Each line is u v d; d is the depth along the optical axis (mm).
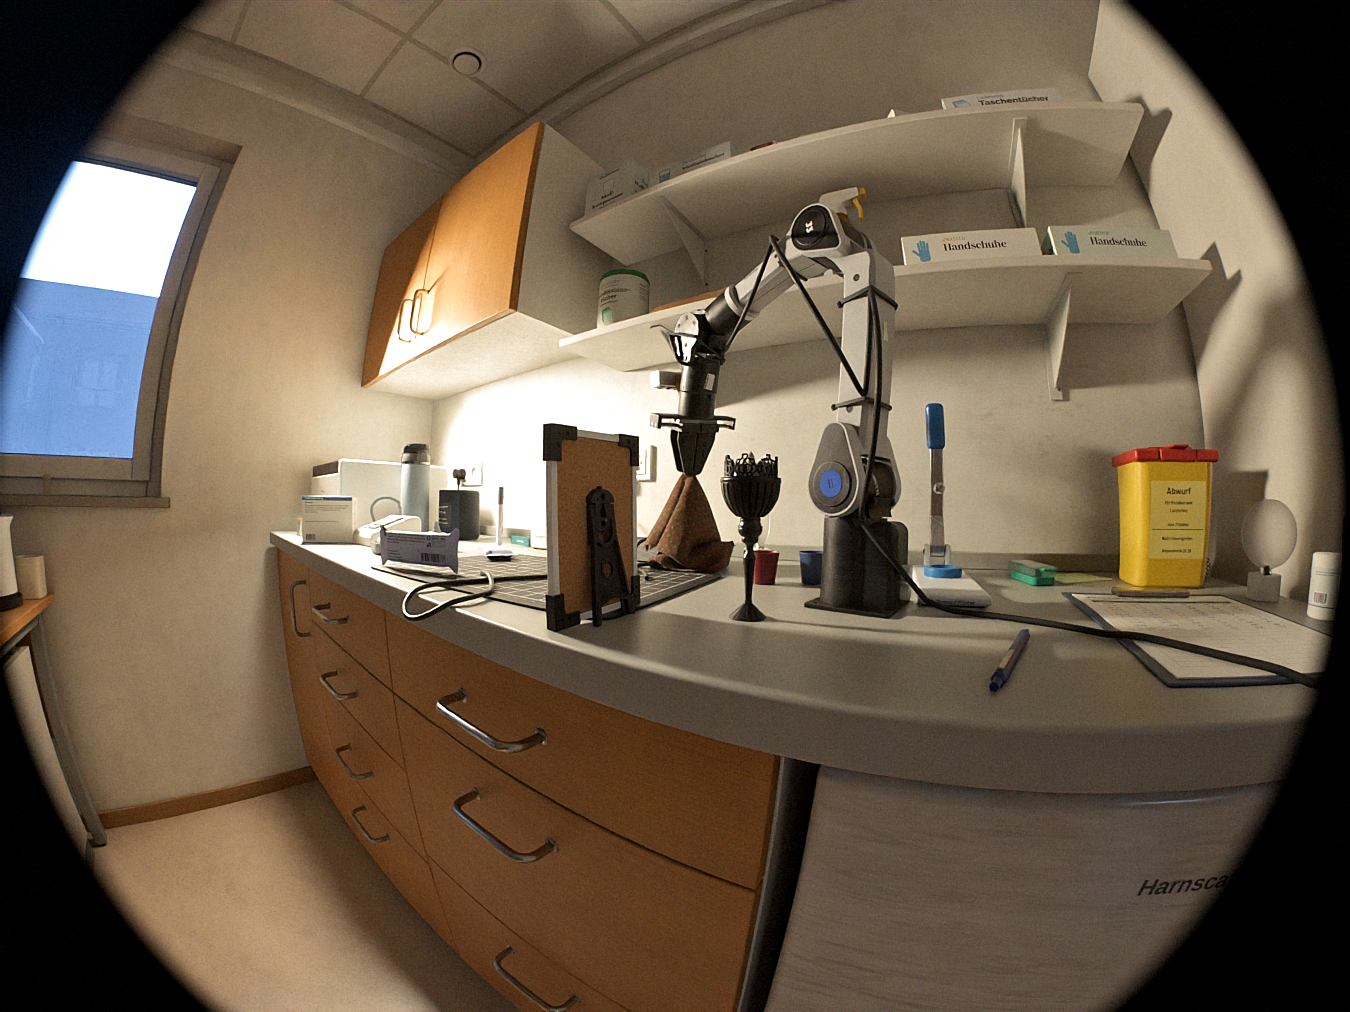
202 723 799
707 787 263
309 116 928
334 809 972
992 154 499
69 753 365
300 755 1064
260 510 1038
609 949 314
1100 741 124
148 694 666
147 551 719
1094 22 338
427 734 478
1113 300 424
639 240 937
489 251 880
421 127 1318
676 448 697
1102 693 154
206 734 802
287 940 460
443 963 559
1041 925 132
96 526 581
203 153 706
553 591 331
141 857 419
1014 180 529
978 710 171
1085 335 524
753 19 813
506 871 400
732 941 244
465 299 921
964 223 629
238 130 731
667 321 749
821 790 224
